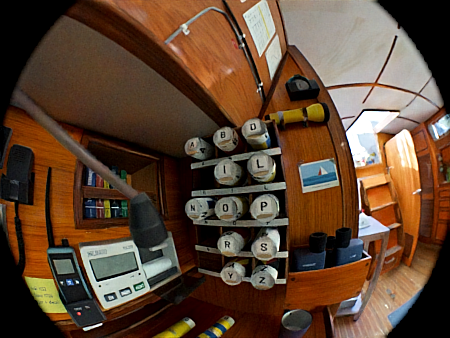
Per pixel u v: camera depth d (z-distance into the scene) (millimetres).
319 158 281
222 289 328
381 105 539
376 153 1136
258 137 200
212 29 110
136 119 202
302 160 300
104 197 209
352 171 228
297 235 277
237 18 120
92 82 84
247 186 240
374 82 365
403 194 556
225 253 196
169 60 102
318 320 142
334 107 260
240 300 296
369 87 437
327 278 154
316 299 147
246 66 213
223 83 189
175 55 101
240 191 244
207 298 342
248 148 267
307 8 131
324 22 165
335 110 259
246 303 286
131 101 153
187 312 268
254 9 121
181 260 337
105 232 174
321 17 147
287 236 200
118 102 144
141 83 125
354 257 150
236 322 227
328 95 269
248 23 141
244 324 214
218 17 99
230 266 193
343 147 245
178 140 322
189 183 435
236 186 250
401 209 564
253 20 143
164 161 399
